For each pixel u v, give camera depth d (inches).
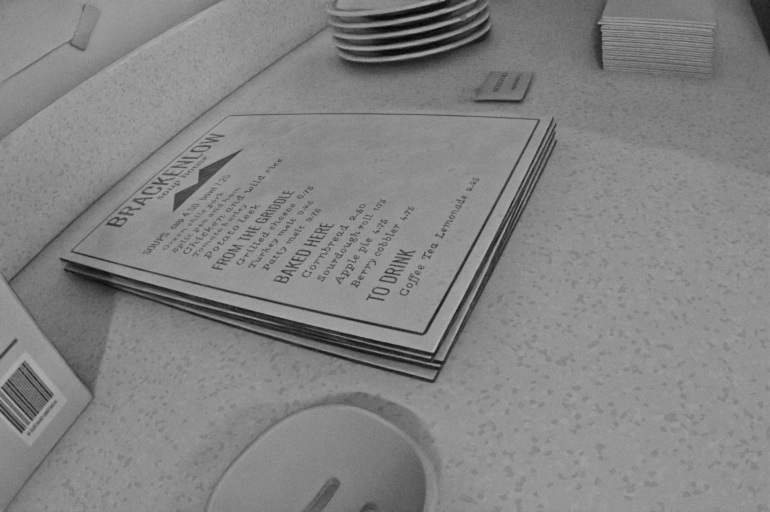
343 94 20.85
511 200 12.08
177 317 12.63
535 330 10.16
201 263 12.72
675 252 10.83
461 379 9.68
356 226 12.51
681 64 16.75
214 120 21.95
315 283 11.28
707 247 10.71
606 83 17.41
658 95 16.16
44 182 16.65
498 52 21.22
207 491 8.80
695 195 12.08
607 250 11.35
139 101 19.72
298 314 10.67
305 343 10.94
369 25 20.37
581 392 8.88
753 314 9.09
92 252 14.38
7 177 15.33
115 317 13.15
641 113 15.47
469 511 7.71
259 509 7.98
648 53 17.06
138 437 9.99
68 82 18.42
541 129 14.20
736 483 6.83
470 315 10.76
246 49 24.34
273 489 8.19
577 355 9.49
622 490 7.34
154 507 8.67
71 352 12.43
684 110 15.17
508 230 12.10
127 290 13.71
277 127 17.80
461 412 9.14
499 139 14.20
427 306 10.13
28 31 16.29
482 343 10.21
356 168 14.53
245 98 23.11
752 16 20.78
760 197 11.49
